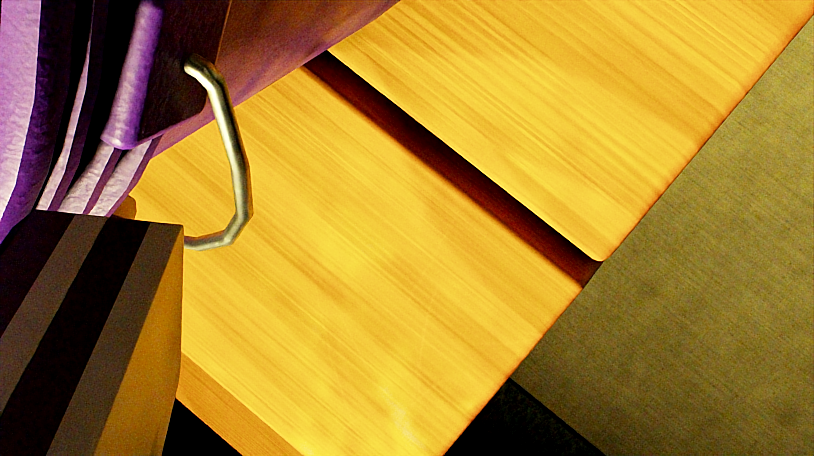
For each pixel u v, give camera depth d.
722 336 1.128
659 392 1.189
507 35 0.303
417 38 0.316
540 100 0.306
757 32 0.272
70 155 0.155
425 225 0.341
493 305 0.341
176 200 0.385
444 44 0.313
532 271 0.329
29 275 0.092
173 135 0.216
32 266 0.094
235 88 0.225
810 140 1.008
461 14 0.306
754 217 1.062
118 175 0.182
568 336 1.214
